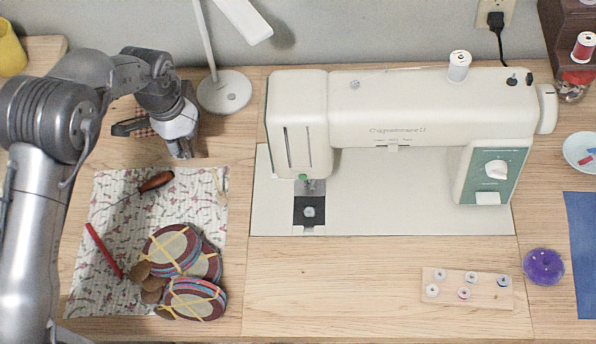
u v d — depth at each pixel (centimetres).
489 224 118.9
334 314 111.5
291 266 117.0
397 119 101.3
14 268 68.0
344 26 134.5
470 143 104.9
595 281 111.4
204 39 129.5
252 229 121.8
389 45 138.6
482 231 118.2
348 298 112.9
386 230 119.7
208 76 141.6
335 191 125.1
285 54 142.0
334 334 109.6
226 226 122.5
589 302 109.4
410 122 101.5
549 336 106.8
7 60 129.2
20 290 67.5
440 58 141.4
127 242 122.1
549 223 118.2
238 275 116.8
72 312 115.1
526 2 127.6
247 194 126.1
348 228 120.5
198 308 108.7
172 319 111.9
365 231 119.9
